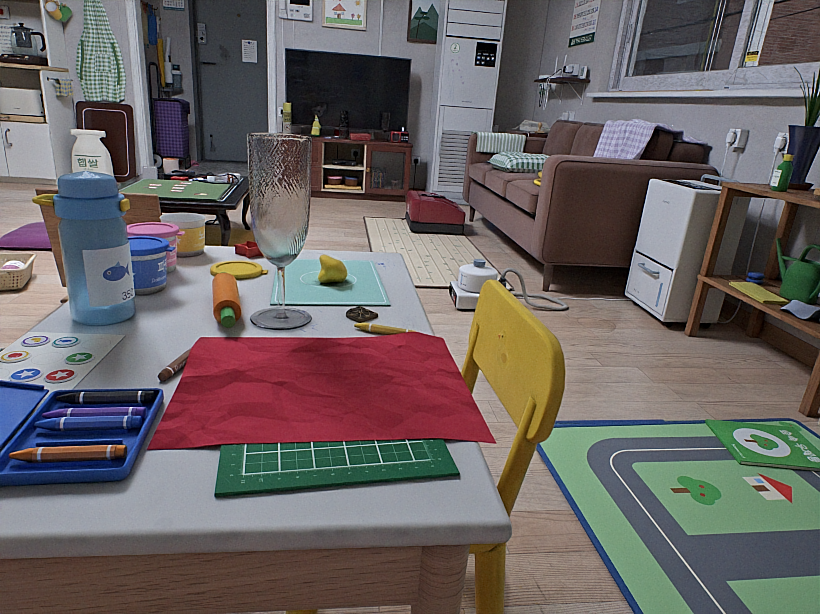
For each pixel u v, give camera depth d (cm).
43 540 34.0
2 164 404.7
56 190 180.2
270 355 58.7
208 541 35.3
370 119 446.8
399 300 79.0
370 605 42.6
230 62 593.0
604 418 151.5
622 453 135.4
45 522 35.1
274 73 443.5
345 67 431.3
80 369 53.6
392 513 38.1
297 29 436.4
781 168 176.2
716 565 103.1
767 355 202.0
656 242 224.4
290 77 429.3
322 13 432.8
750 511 118.3
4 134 398.1
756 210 223.2
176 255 91.1
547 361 60.4
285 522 36.6
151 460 41.6
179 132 526.1
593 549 105.4
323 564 40.7
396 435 46.3
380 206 430.3
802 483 129.0
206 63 585.3
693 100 264.5
